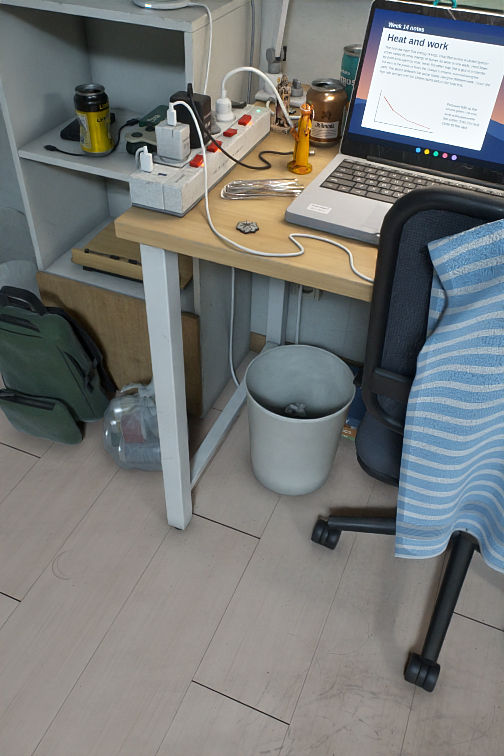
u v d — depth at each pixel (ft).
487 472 2.494
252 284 5.477
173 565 4.271
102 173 4.110
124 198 5.362
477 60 2.899
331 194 2.945
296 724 3.567
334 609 4.074
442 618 3.725
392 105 3.102
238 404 4.891
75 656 3.808
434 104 3.027
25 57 4.097
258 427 4.332
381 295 2.309
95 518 4.526
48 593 4.098
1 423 5.166
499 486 2.503
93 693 3.656
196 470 4.408
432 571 4.294
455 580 3.862
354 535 4.484
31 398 4.643
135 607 4.045
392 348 2.499
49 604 4.044
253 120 3.340
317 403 4.855
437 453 2.347
